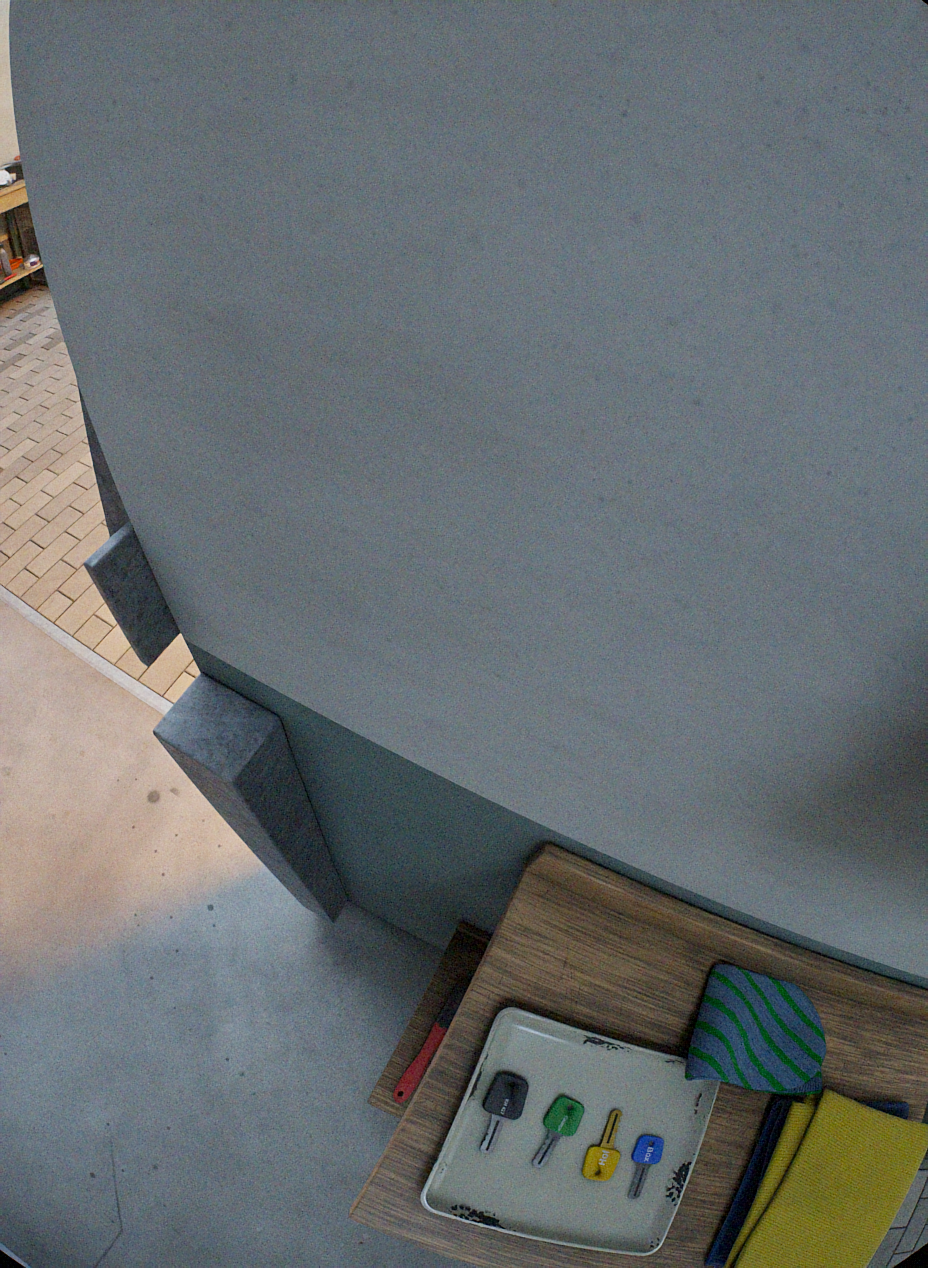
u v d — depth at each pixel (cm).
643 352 12.0
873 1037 32.2
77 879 113.0
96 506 184.0
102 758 131.9
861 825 20.5
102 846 118.9
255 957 110.3
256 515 23.8
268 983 107.4
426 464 17.5
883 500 11.5
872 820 20.0
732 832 25.5
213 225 13.8
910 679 14.5
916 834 19.2
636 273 10.7
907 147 6.2
